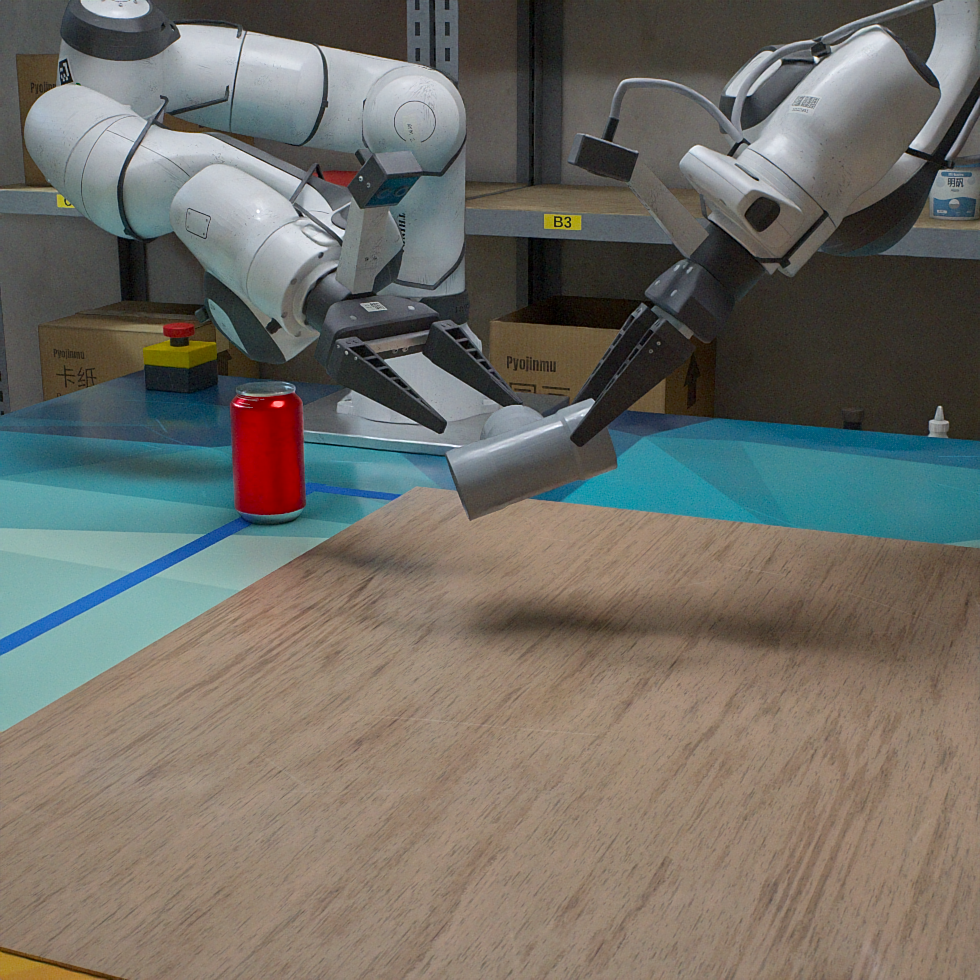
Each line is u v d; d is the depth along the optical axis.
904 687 1.089
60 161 1.527
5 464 1.680
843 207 1.142
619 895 0.825
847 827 0.895
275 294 1.297
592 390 1.214
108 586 1.302
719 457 1.702
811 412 2.818
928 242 2.229
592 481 1.610
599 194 2.692
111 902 0.819
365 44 2.975
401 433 1.749
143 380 2.095
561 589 1.286
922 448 1.738
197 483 1.606
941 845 0.875
